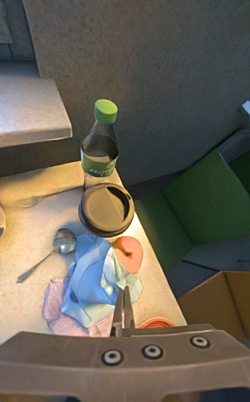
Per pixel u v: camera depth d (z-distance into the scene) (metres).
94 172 0.229
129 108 0.437
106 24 0.219
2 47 0.224
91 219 0.182
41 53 0.220
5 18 0.195
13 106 0.206
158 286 0.320
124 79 0.339
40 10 0.172
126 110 0.440
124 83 0.349
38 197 0.307
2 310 0.212
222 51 0.357
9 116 0.197
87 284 0.179
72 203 0.333
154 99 0.443
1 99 0.204
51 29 0.196
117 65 0.299
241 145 1.250
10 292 0.227
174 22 0.252
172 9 0.230
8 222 0.271
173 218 0.750
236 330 0.606
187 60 0.350
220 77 0.456
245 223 0.490
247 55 0.398
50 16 0.181
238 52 0.376
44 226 0.292
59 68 0.256
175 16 0.243
